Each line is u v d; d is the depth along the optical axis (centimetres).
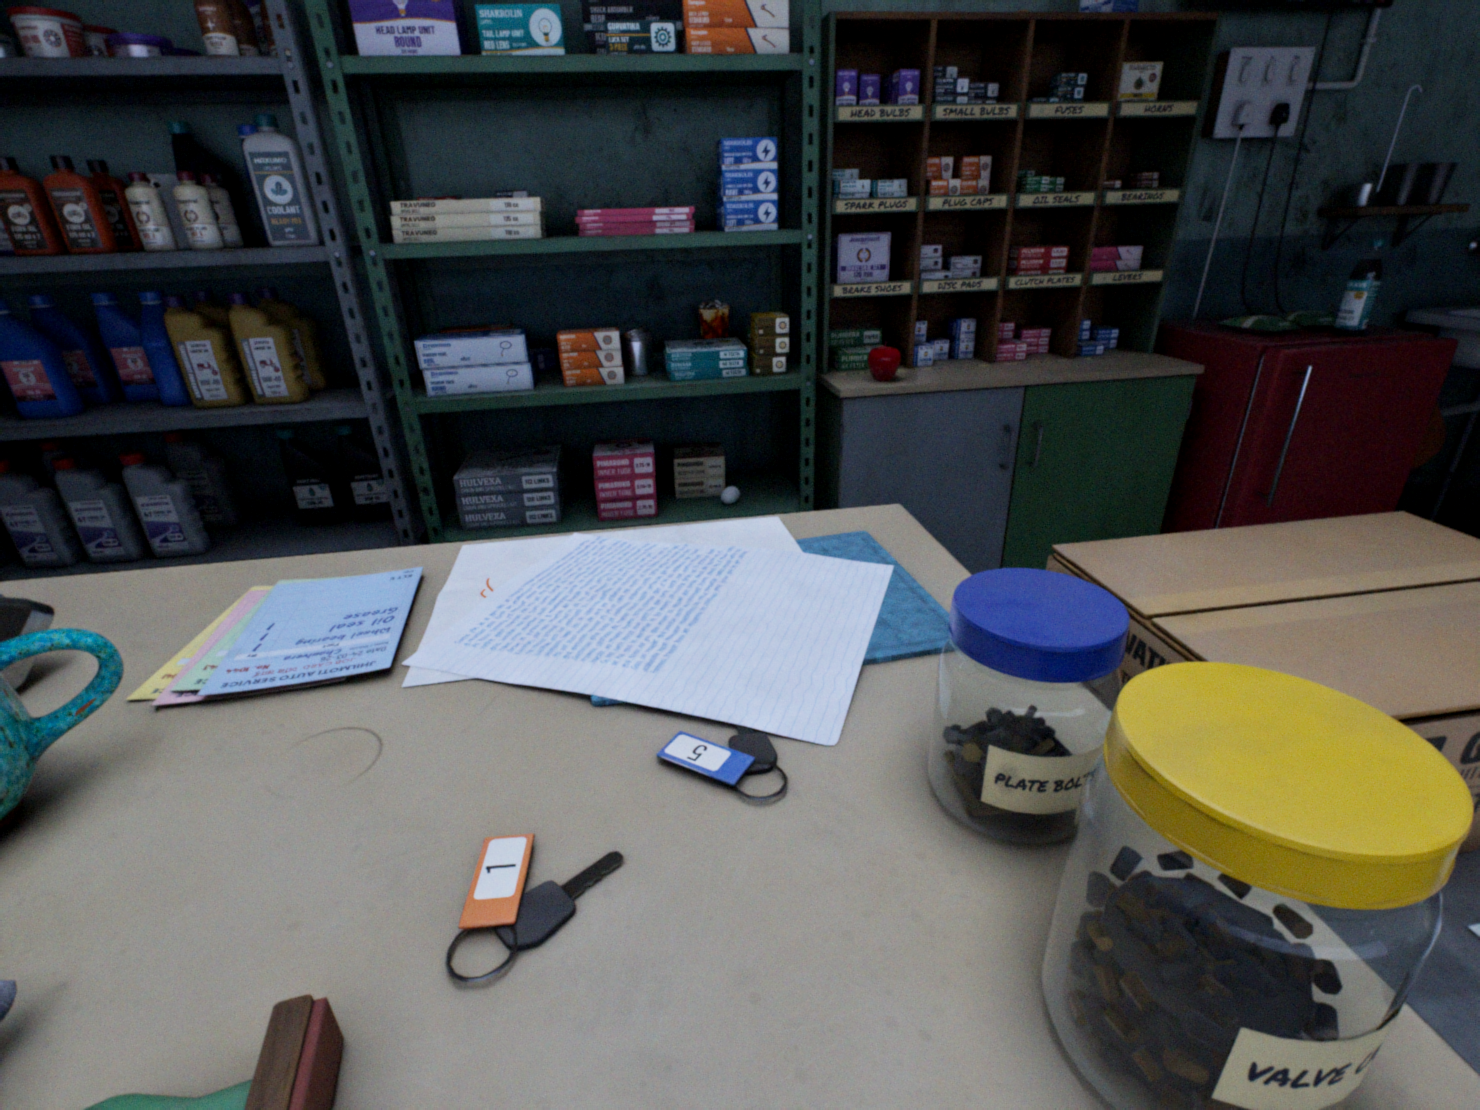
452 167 175.3
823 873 30.7
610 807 34.5
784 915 28.9
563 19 146.3
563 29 144.7
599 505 184.0
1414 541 63.0
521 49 143.0
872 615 49.3
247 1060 24.5
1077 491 191.6
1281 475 181.2
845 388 170.0
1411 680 45.0
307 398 166.8
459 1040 24.9
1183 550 62.8
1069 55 183.3
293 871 31.7
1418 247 222.7
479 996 26.3
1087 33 175.0
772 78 170.1
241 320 155.5
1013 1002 25.5
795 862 31.3
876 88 168.2
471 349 163.5
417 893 30.4
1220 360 184.3
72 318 165.6
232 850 32.8
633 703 41.9
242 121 165.3
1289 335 181.9
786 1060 24.0
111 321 163.3
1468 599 53.8
